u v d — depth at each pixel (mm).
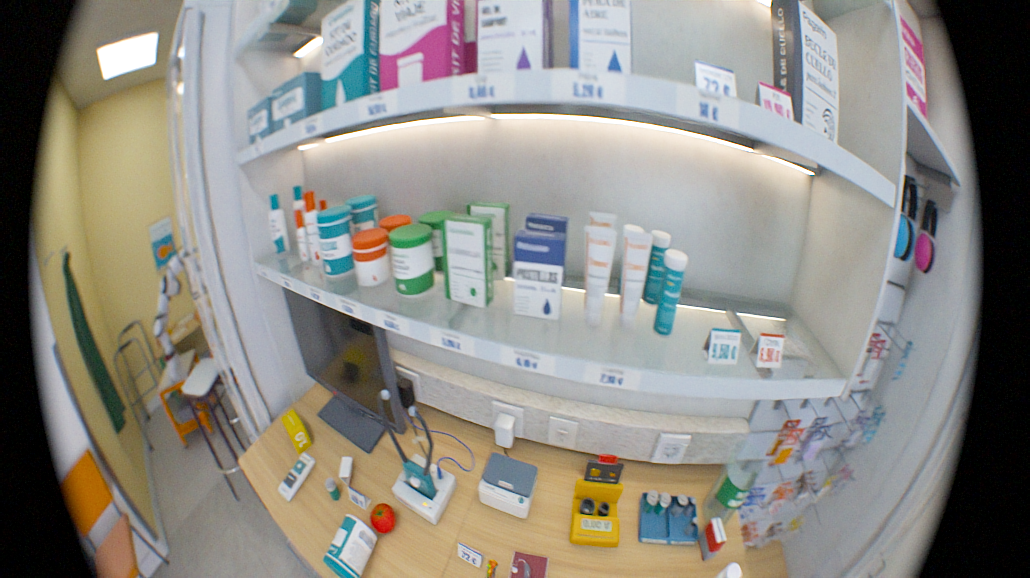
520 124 481
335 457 592
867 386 276
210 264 446
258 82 486
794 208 332
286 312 687
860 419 251
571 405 605
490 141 508
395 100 291
